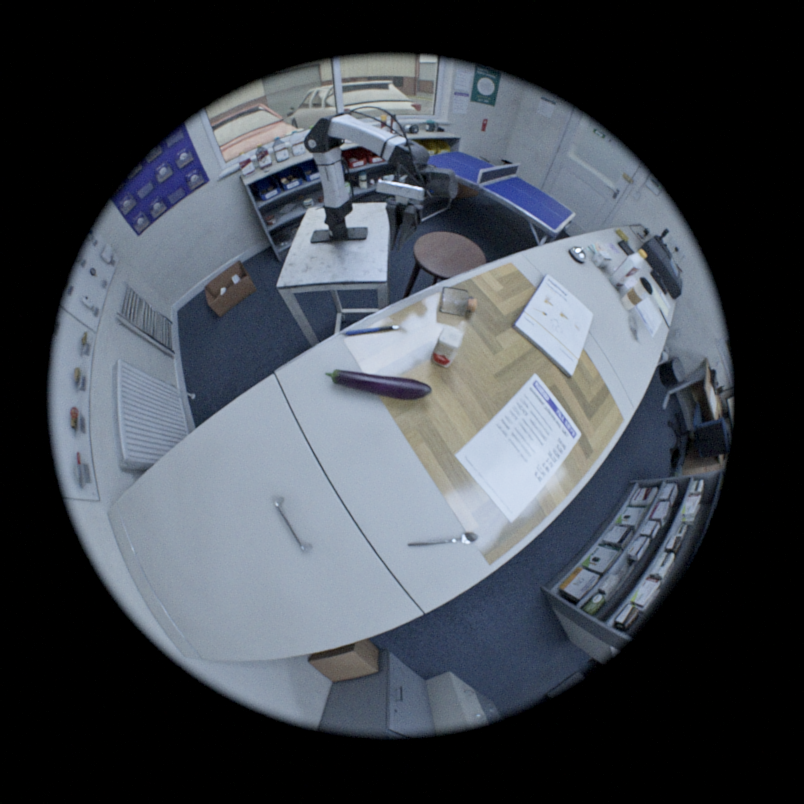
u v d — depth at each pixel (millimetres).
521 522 455
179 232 1155
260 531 448
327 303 1713
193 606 355
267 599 396
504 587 1168
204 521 444
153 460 791
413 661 993
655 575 438
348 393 537
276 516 460
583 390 541
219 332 1664
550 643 940
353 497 477
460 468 492
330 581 422
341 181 499
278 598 400
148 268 1163
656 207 726
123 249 806
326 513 466
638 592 452
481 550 441
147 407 890
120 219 578
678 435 1333
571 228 2004
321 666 784
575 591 878
